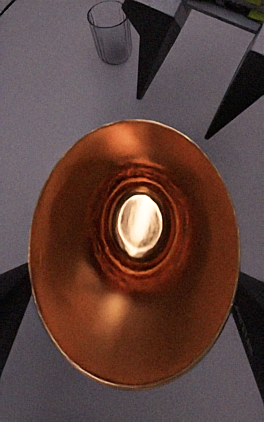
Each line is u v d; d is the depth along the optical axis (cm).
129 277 15.7
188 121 36.1
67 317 8.7
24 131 36.3
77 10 54.4
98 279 13.1
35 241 9.2
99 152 13.2
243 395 20.2
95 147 12.5
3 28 51.6
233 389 20.4
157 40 15.9
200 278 10.9
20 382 21.2
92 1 56.3
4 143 35.2
